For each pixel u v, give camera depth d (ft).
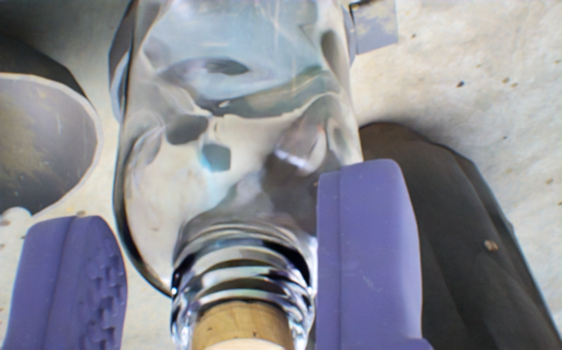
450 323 1.551
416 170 1.668
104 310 0.594
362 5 1.313
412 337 0.509
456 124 1.800
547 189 2.035
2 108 1.417
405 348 0.492
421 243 1.609
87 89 1.491
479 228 1.653
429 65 1.667
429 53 1.646
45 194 1.420
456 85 1.723
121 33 1.273
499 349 1.525
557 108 1.851
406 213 0.569
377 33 1.354
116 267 0.625
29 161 1.431
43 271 0.581
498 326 1.550
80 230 0.599
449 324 1.549
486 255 1.623
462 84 1.726
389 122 1.743
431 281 1.579
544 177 2.001
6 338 0.562
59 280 0.577
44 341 0.550
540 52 1.723
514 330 1.559
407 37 1.605
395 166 0.581
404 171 1.664
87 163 1.382
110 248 0.617
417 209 1.638
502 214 1.726
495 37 1.664
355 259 0.536
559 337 1.606
